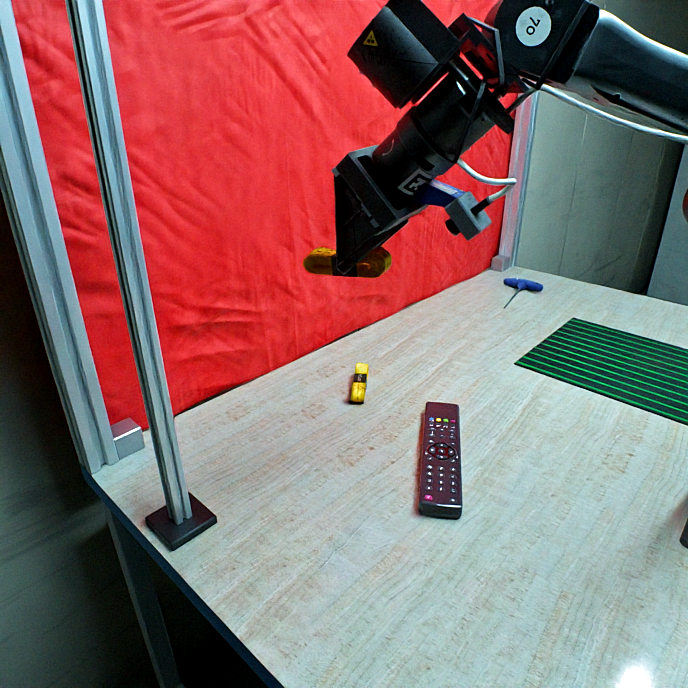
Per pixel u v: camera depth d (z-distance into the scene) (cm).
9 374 68.6
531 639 45.6
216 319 79.6
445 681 42.4
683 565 52.5
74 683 92.3
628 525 57.7
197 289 75.5
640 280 325.4
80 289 62.5
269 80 72.6
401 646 45.2
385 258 50.7
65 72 53.8
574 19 36.1
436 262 120.8
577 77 37.5
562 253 207.3
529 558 53.9
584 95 41.5
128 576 76.2
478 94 38.0
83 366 60.9
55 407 74.7
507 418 77.4
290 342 92.3
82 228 60.3
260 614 48.2
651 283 308.7
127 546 73.6
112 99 38.6
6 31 45.4
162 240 68.7
